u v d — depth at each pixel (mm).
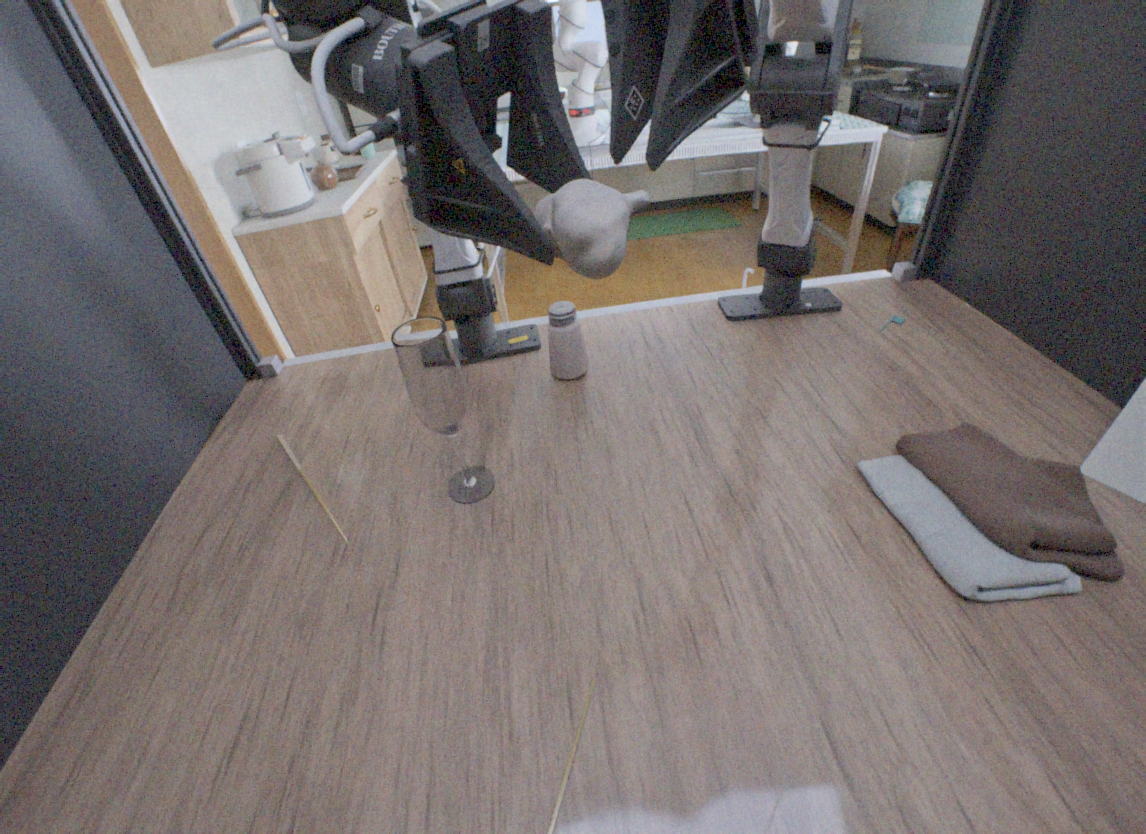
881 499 482
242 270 1769
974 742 314
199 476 647
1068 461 488
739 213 3483
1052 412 546
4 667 384
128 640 457
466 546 512
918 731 325
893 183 2737
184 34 1334
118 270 579
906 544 444
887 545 447
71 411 492
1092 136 515
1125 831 261
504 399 700
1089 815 270
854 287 832
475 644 426
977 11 2513
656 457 579
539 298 2772
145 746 376
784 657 383
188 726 387
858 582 423
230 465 658
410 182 261
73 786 353
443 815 325
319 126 2637
